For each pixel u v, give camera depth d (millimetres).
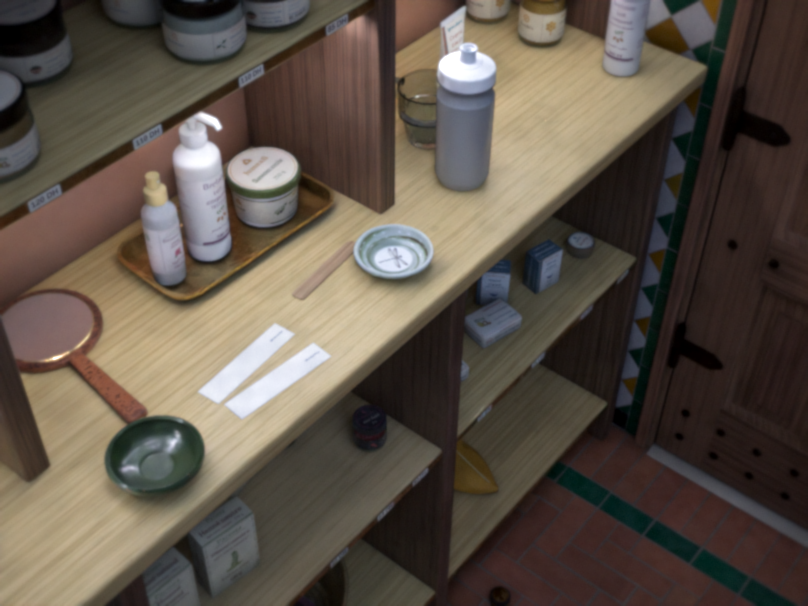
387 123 1361
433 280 1362
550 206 1478
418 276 1367
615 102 1638
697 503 2204
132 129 1050
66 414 1206
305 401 1222
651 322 2112
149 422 1166
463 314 1489
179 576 1374
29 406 1088
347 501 1591
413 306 1329
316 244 1408
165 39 1131
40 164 1011
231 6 1100
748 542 2141
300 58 1380
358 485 1611
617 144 1568
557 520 2174
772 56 1652
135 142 1049
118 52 1146
